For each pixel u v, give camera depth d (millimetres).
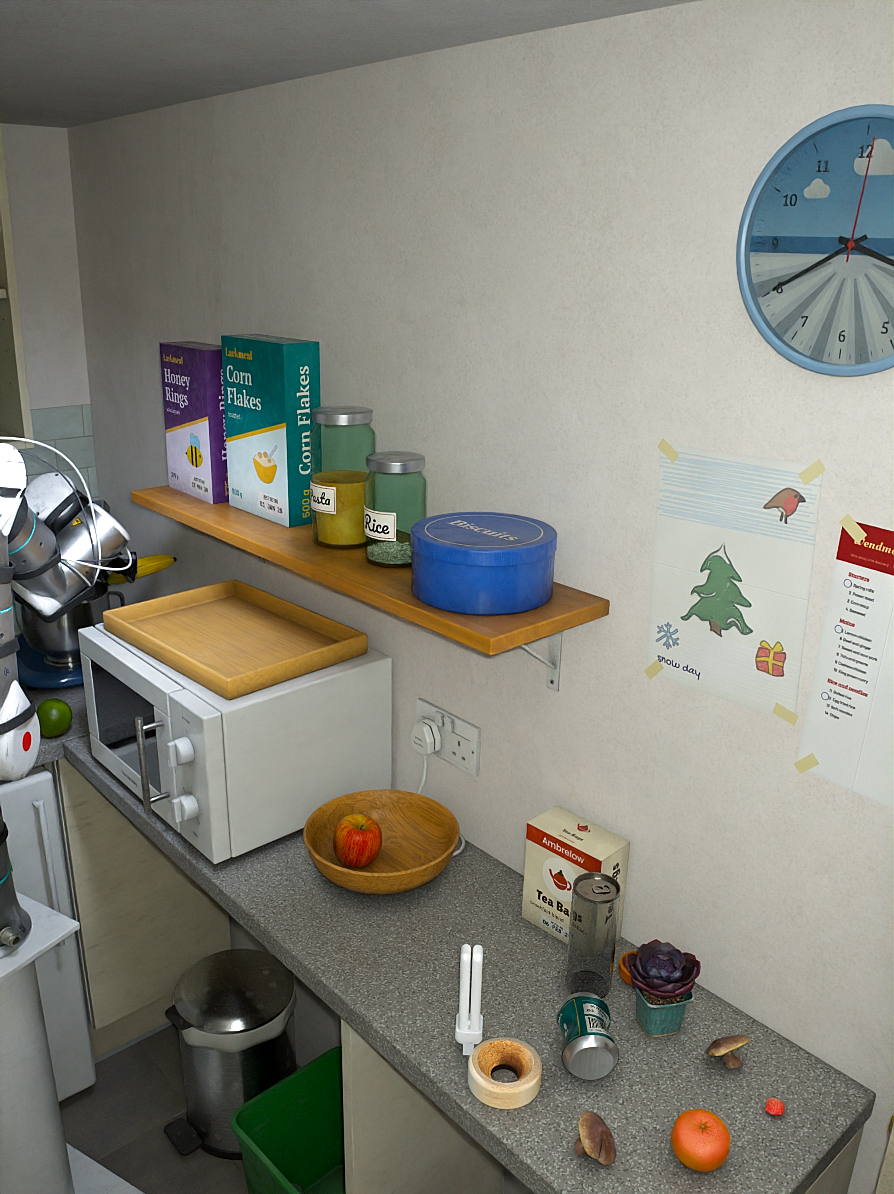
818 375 1010
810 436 1031
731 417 1097
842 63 922
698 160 1059
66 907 2016
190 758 1475
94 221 2186
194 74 1513
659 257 1122
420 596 1258
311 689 1551
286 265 1670
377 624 1689
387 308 1497
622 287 1169
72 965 2061
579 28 1134
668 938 1333
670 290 1121
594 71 1132
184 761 1471
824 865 1125
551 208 1223
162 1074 2270
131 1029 2342
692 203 1076
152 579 2341
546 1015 1244
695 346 1112
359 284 1535
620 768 1335
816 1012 1174
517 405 1338
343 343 1596
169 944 2272
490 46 1239
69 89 1656
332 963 1329
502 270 1306
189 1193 1974
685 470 1157
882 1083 1124
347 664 1619
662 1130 1077
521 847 1526
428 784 1675
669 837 1294
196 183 1832
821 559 1051
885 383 960
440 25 1163
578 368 1245
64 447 2388
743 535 1116
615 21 1097
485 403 1383
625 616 1273
